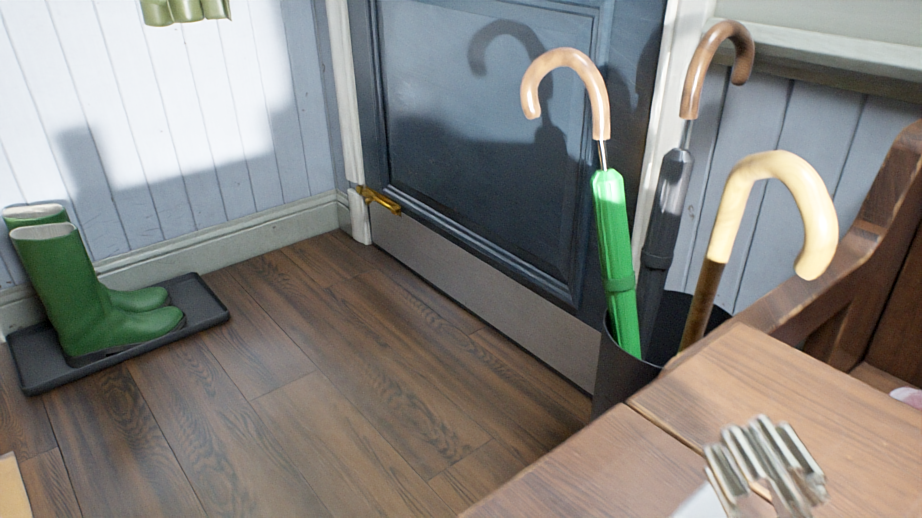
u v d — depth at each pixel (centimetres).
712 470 25.2
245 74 180.9
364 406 145.7
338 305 180.6
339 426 140.4
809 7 82.6
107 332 157.8
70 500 124.3
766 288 101.3
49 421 142.6
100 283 169.4
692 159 87.5
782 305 61.5
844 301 70.2
